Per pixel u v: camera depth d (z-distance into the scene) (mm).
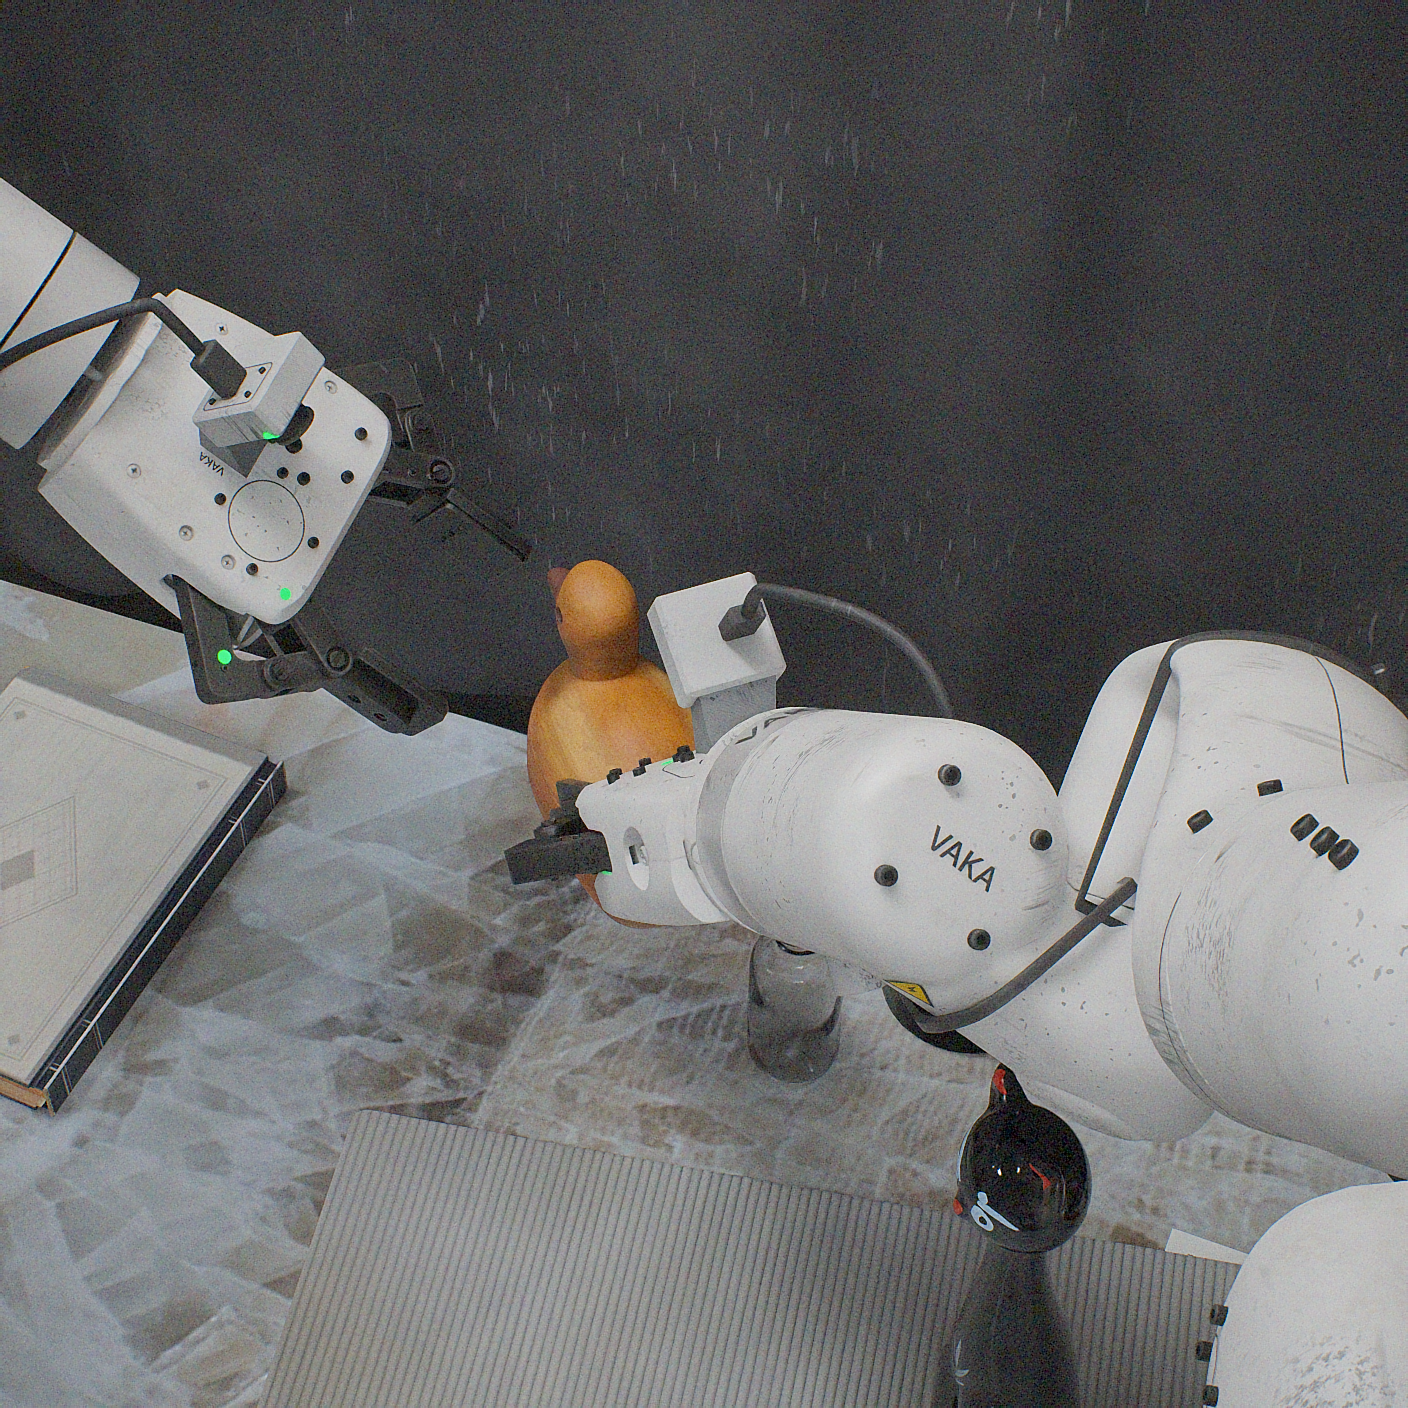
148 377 994
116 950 1214
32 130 1168
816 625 1216
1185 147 978
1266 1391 451
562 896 1262
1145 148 982
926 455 1123
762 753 862
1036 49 954
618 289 1120
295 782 1303
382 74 1075
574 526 1235
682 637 935
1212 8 934
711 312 1099
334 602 1326
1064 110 968
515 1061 1204
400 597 1300
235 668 1007
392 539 1272
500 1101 1191
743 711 942
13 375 970
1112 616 1157
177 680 1343
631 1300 1127
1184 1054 658
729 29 998
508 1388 1101
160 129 1130
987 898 779
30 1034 1185
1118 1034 791
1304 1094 575
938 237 1041
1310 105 939
